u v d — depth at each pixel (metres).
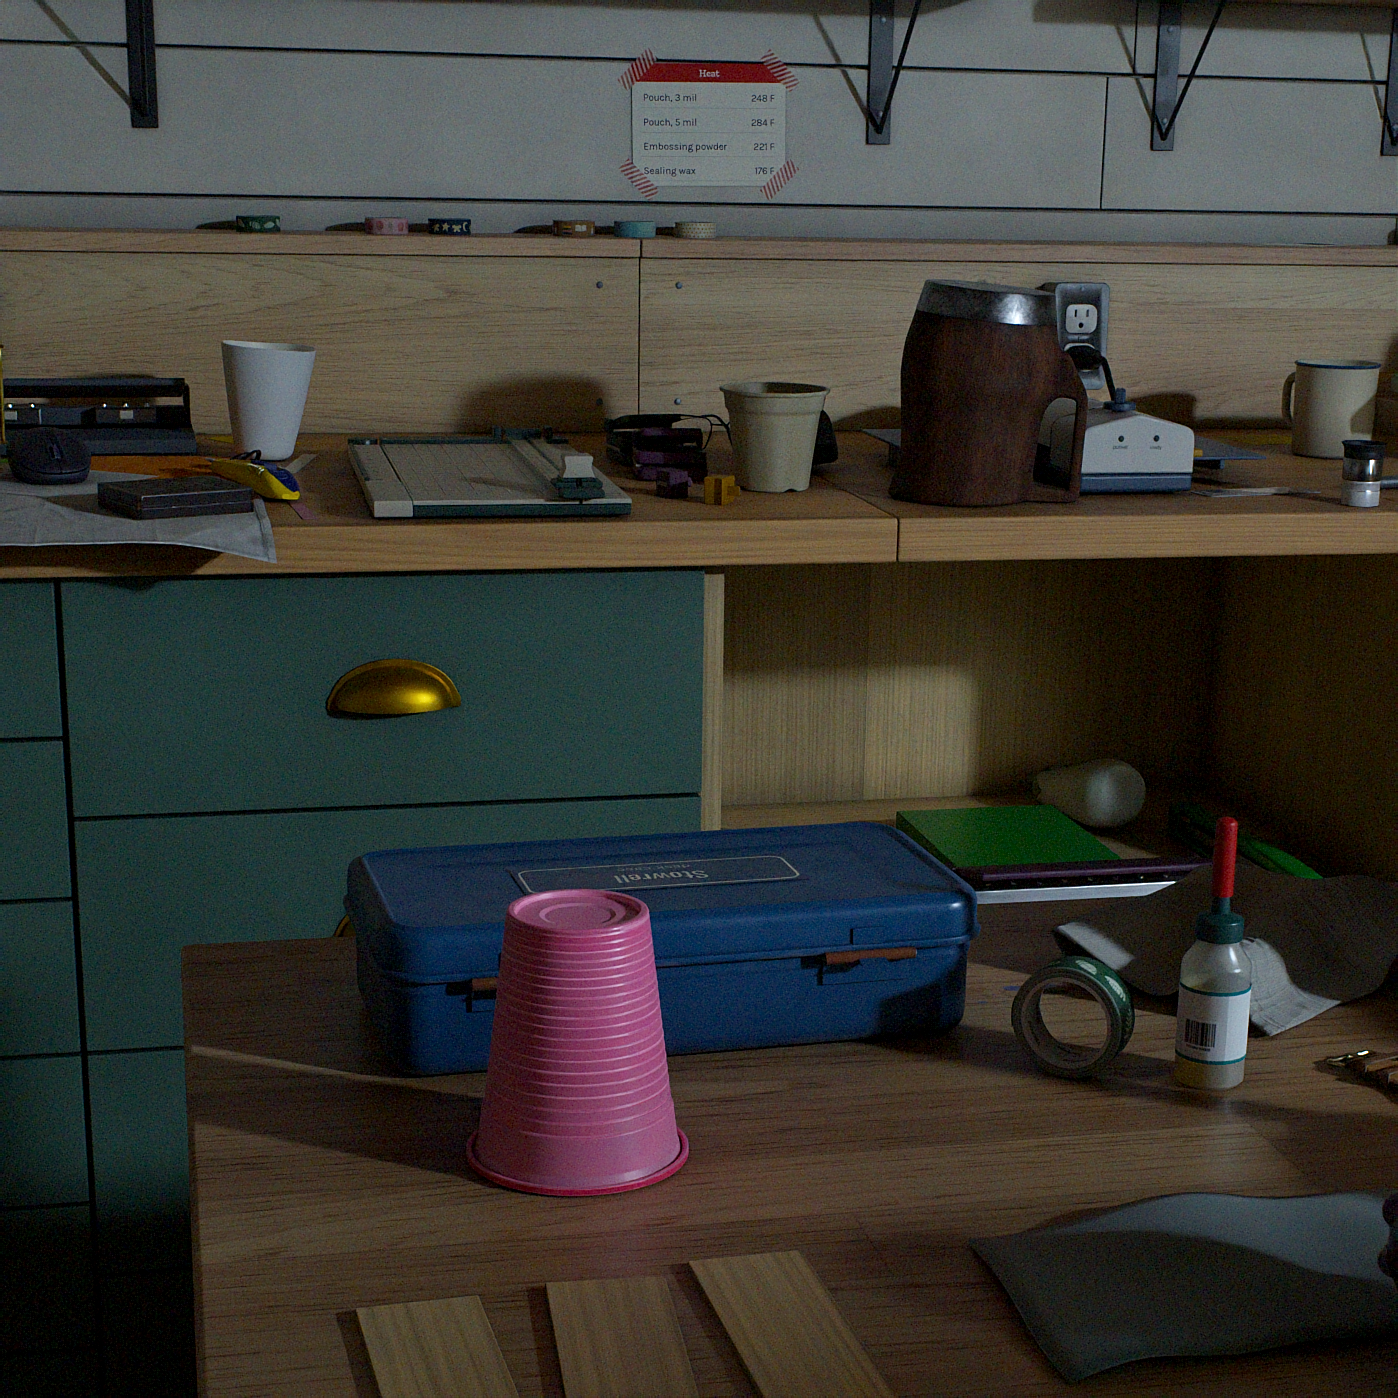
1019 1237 0.738
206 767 1.956
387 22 2.477
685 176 2.585
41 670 1.907
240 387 2.219
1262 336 2.676
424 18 2.484
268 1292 0.699
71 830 1.963
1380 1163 0.805
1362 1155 0.811
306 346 2.265
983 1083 0.866
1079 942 0.971
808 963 0.881
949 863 2.366
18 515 1.902
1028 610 2.793
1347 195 2.762
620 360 2.521
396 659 1.967
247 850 1.982
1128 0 2.645
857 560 2.010
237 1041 0.889
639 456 2.192
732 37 2.559
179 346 2.417
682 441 2.235
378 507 1.928
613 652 2.009
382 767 1.989
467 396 2.495
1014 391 2.038
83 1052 2.013
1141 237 2.718
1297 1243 0.735
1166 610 2.832
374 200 2.534
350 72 2.482
